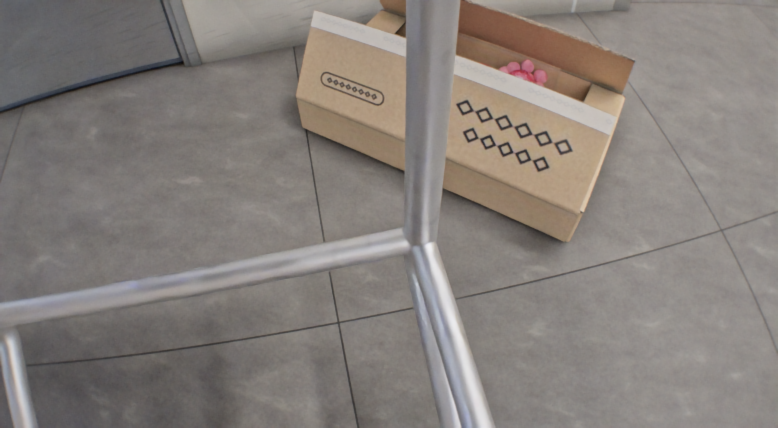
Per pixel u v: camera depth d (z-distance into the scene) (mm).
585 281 673
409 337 639
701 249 691
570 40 700
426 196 344
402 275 690
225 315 662
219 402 593
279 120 866
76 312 372
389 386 603
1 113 933
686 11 1063
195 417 581
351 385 605
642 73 921
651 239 706
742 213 724
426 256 387
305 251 393
